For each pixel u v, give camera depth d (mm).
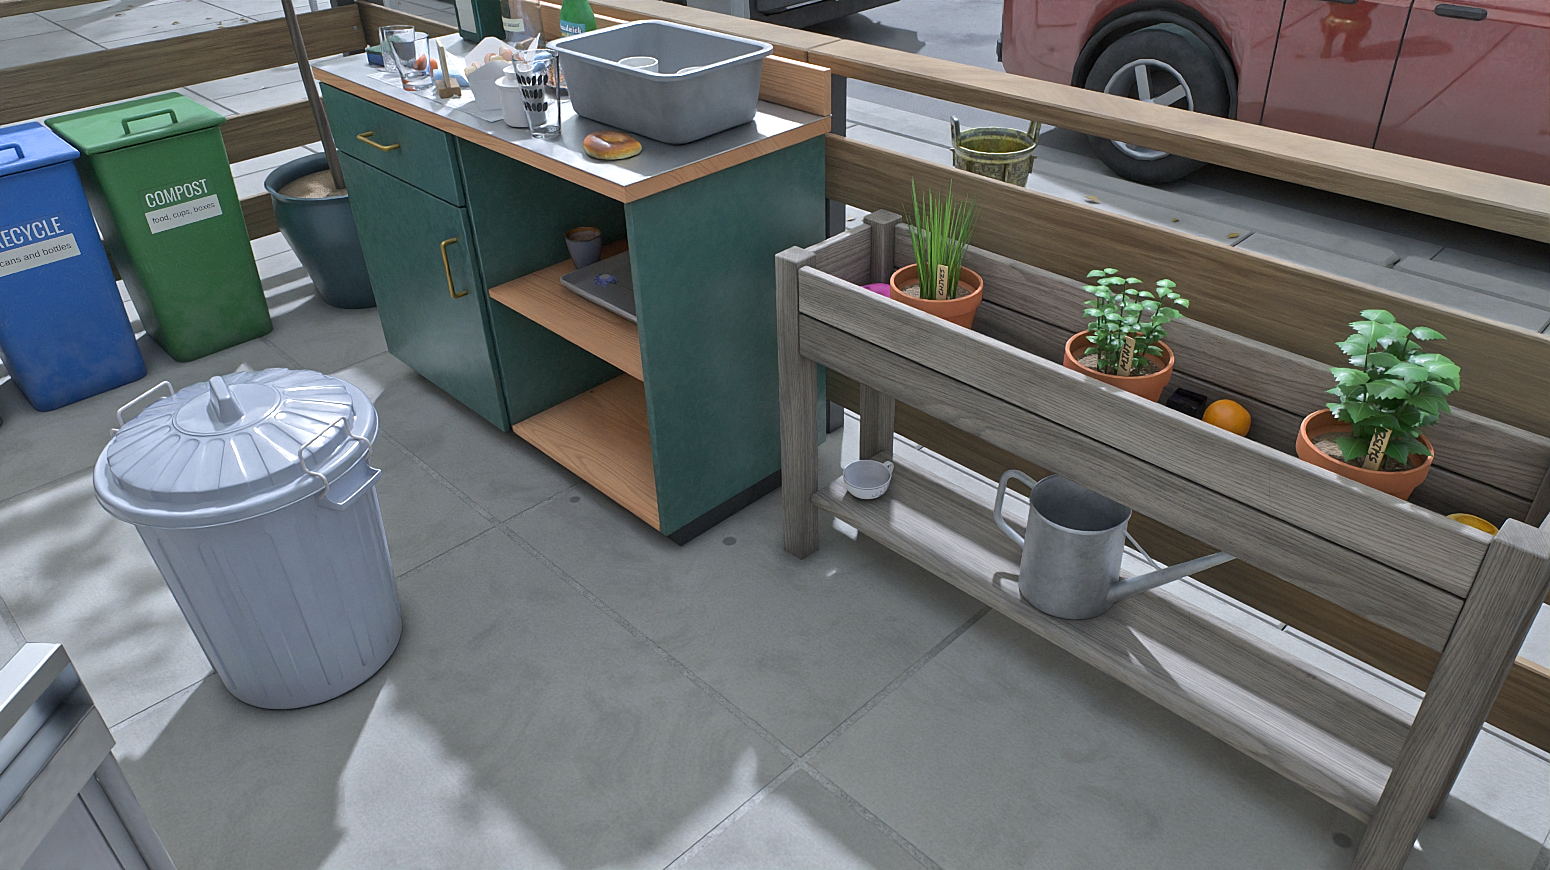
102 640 2174
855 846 1726
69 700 884
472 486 2583
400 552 2382
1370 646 1841
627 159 1946
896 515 2182
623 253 2508
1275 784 1802
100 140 2771
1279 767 1646
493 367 2547
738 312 2183
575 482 2585
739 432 2332
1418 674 1798
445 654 2113
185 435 1764
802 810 1786
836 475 2578
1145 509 1596
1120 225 1857
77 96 3089
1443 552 1298
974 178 2043
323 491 1766
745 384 2285
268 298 3488
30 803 820
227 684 1985
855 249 2090
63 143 2758
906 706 1968
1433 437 1518
